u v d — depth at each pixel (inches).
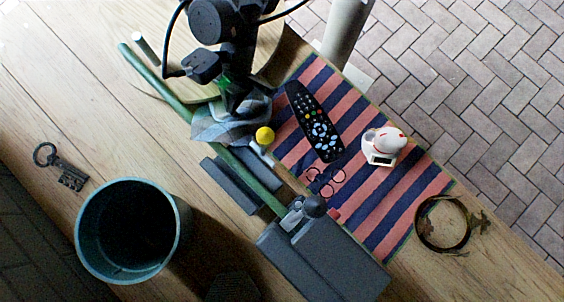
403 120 58.94
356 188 25.11
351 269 16.34
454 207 24.95
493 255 24.32
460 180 57.03
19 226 21.28
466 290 23.85
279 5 25.72
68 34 27.21
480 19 62.81
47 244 22.14
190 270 23.90
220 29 15.93
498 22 62.76
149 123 25.88
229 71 19.97
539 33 62.42
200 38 16.92
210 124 22.57
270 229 16.90
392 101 59.55
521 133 58.70
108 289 23.65
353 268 16.35
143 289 23.61
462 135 58.55
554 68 61.14
